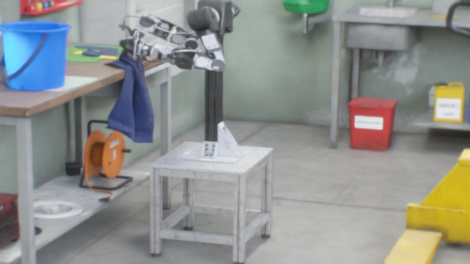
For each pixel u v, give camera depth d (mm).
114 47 5695
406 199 6111
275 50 7727
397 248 5100
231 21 5081
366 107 7015
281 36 7690
